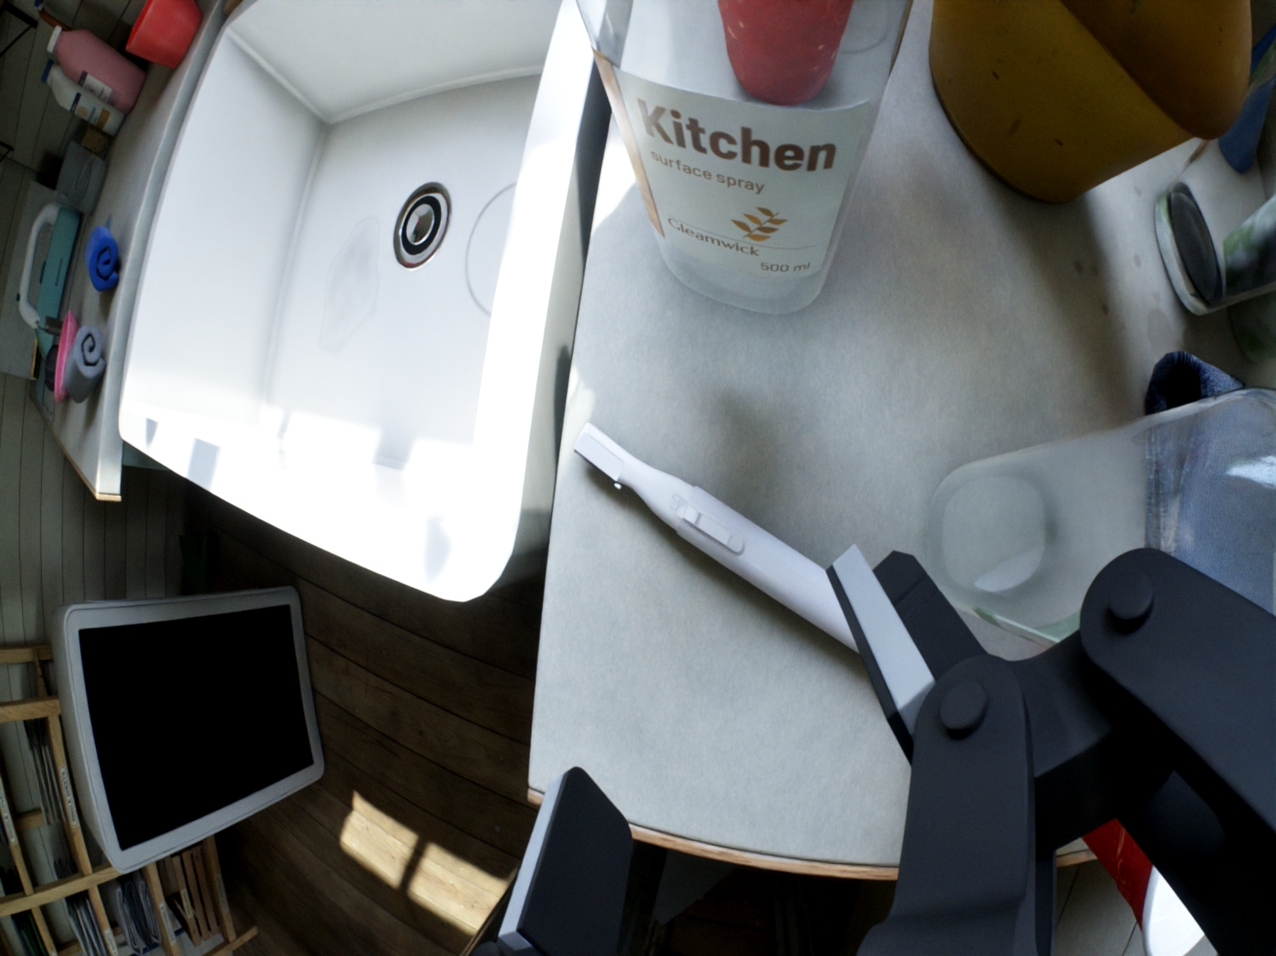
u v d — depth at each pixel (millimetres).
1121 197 154
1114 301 154
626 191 201
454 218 484
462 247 478
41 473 691
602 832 91
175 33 289
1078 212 160
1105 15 68
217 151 377
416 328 483
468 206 481
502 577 206
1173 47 53
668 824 180
